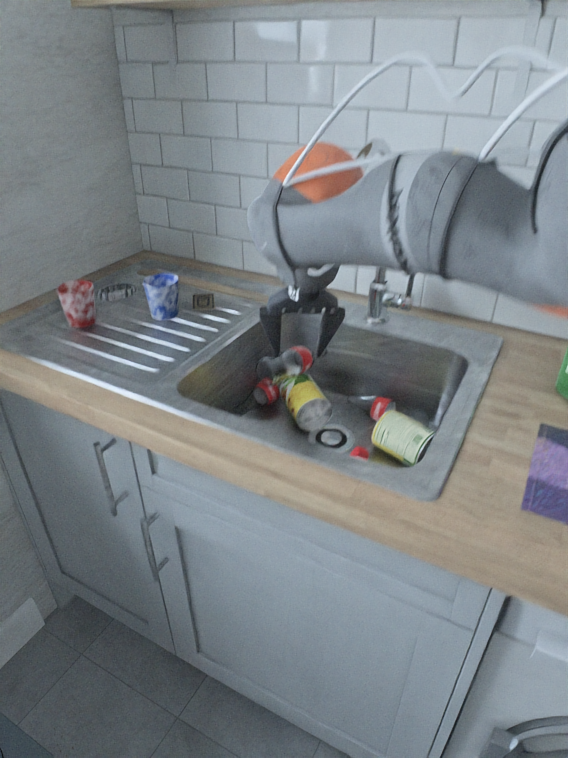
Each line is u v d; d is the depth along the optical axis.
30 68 1.031
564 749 0.695
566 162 0.377
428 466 0.707
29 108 1.054
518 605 0.657
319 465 0.713
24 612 1.394
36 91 1.056
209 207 1.282
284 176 0.676
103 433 0.919
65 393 0.859
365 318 1.077
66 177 1.180
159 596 1.131
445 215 0.511
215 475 0.747
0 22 0.951
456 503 0.653
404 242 0.549
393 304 1.036
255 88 1.081
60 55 1.080
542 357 0.959
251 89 1.086
